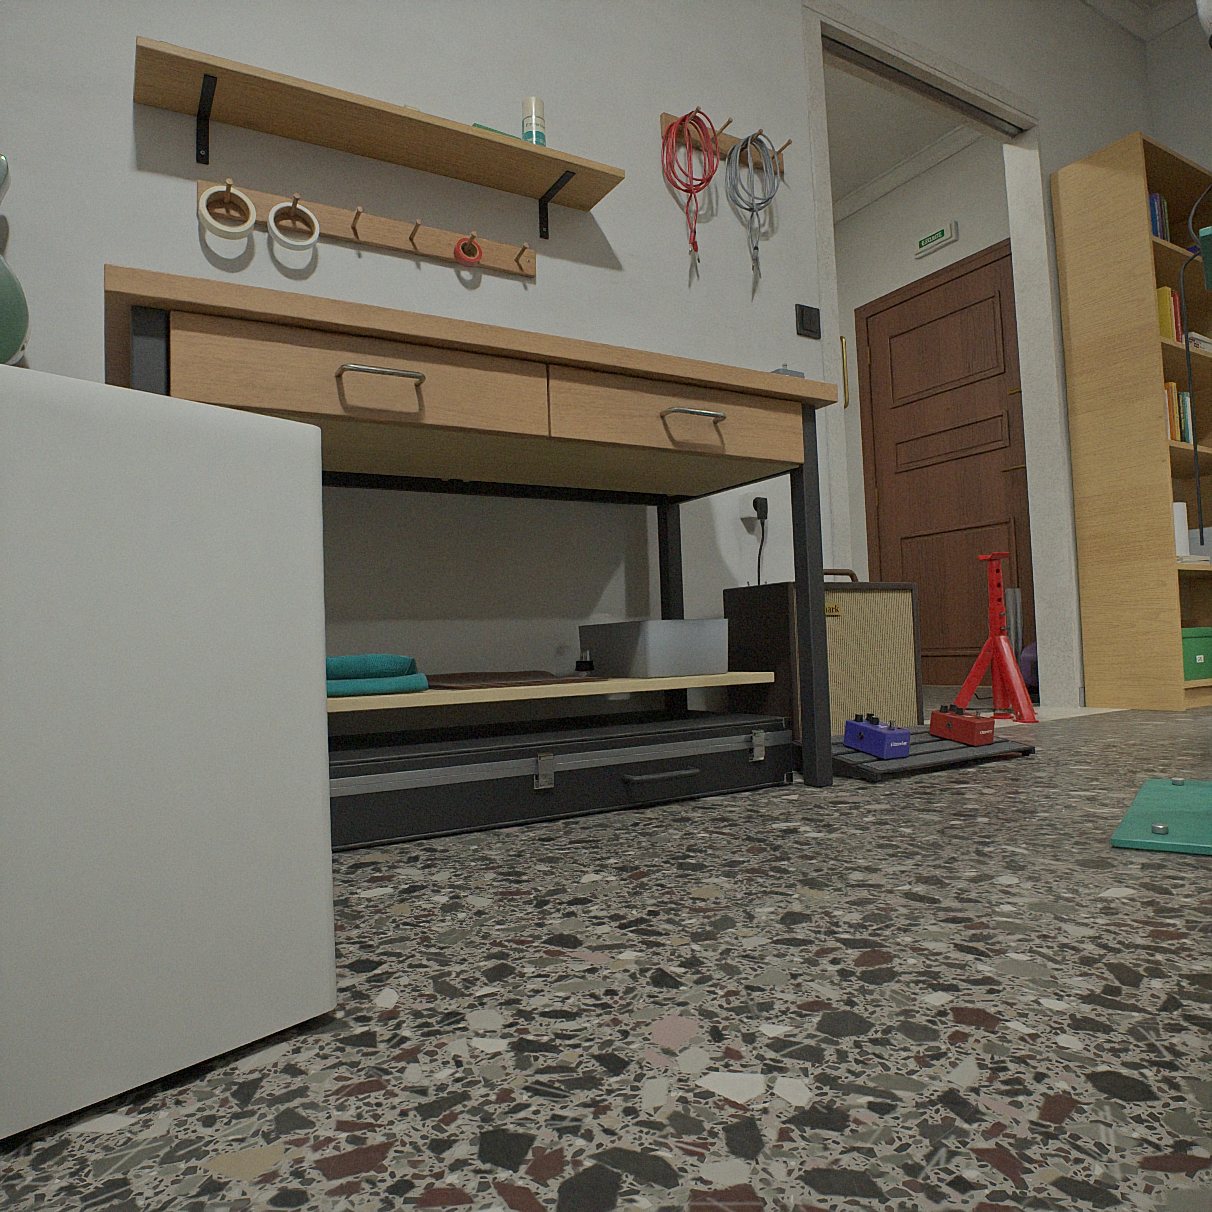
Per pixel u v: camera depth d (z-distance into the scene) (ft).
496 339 4.077
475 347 4.056
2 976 1.513
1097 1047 1.773
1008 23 9.638
